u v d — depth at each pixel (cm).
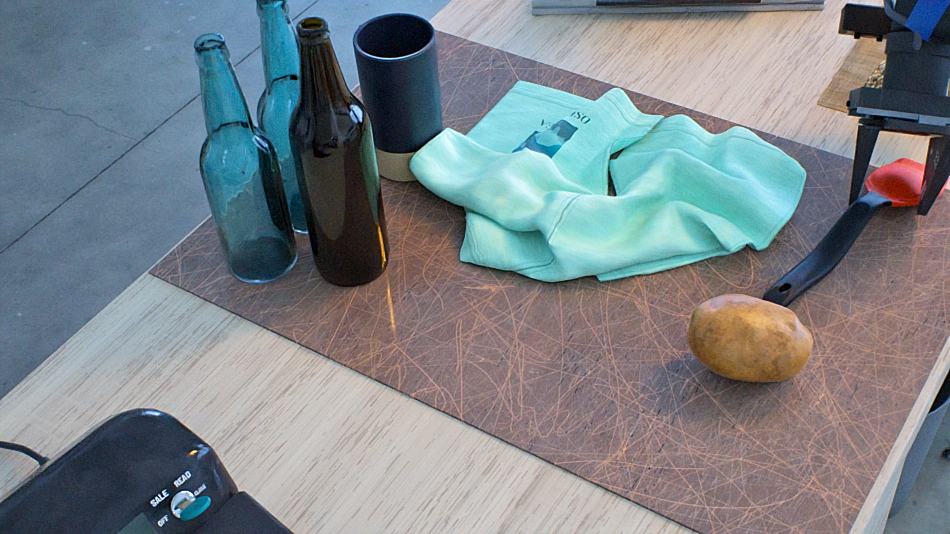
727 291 113.0
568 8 147.1
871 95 110.0
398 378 108.5
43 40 328.2
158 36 325.5
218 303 116.8
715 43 141.2
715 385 105.3
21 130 300.3
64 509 90.6
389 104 120.4
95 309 254.3
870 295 111.3
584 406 104.7
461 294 115.2
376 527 98.0
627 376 106.7
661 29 144.0
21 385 111.6
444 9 150.4
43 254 267.6
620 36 143.6
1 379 242.4
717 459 99.8
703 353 102.3
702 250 115.6
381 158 126.2
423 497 99.7
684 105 133.5
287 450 104.1
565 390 106.1
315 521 98.8
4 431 107.9
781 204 118.5
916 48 109.2
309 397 108.1
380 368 109.4
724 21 144.2
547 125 131.6
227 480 96.2
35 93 311.1
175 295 118.4
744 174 120.1
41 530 89.5
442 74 140.3
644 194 116.4
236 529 94.1
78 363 113.0
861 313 109.9
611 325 111.1
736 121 130.9
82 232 271.8
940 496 207.5
